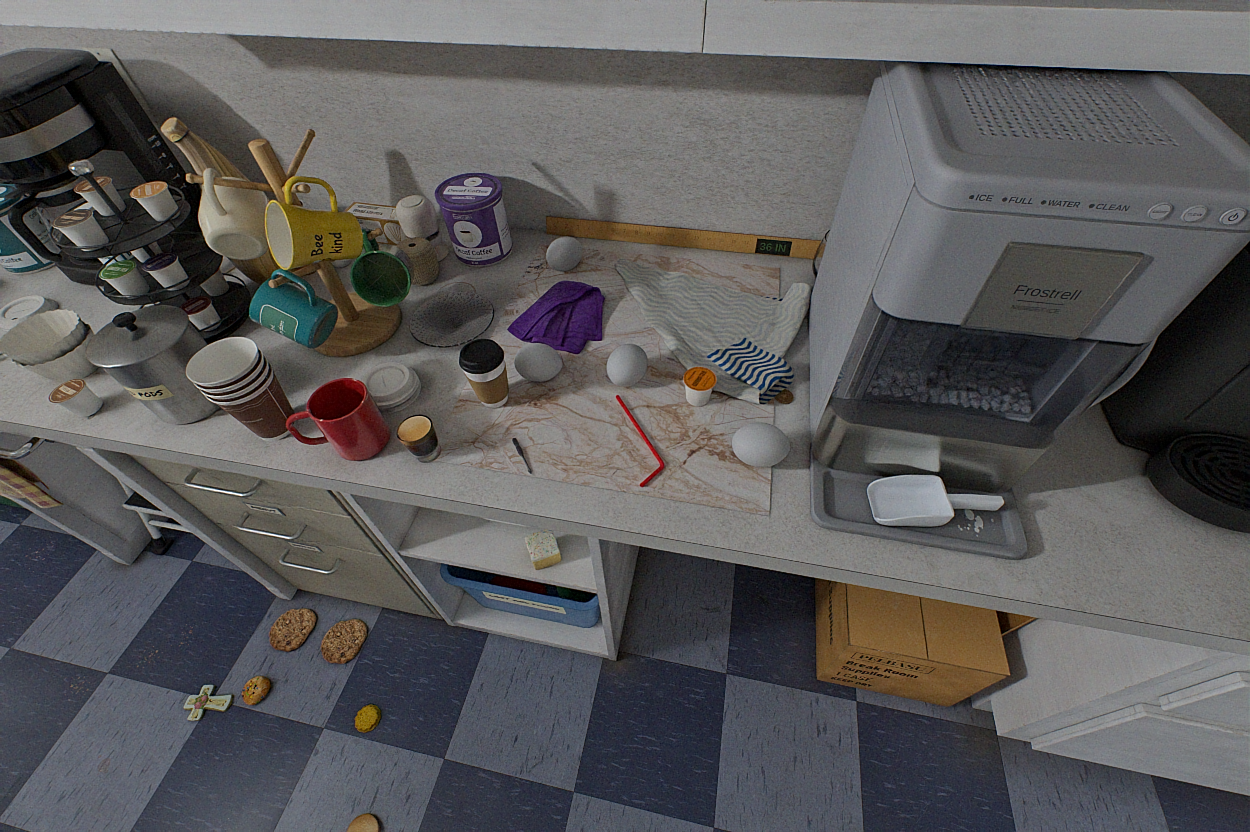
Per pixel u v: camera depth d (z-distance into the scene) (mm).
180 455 842
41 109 912
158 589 1517
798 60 859
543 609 1311
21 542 1623
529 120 1019
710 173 1025
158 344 777
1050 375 661
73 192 1009
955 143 482
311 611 1455
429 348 965
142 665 1389
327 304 872
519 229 1201
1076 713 978
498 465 799
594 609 1271
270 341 989
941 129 492
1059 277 481
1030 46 547
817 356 838
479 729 1275
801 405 857
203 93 1115
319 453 824
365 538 1075
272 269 1053
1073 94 540
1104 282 476
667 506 749
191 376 736
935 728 1251
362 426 769
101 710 1324
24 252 1117
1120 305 494
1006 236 468
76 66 953
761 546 707
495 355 792
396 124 1080
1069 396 637
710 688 1317
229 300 1027
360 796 1199
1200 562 677
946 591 674
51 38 1092
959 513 726
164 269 871
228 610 1474
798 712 1279
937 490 724
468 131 1060
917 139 500
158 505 1107
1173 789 1166
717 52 606
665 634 1401
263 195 839
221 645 1415
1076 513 725
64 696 1347
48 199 993
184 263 952
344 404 820
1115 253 456
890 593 1172
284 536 1065
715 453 801
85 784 1228
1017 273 486
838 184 992
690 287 1048
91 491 1438
